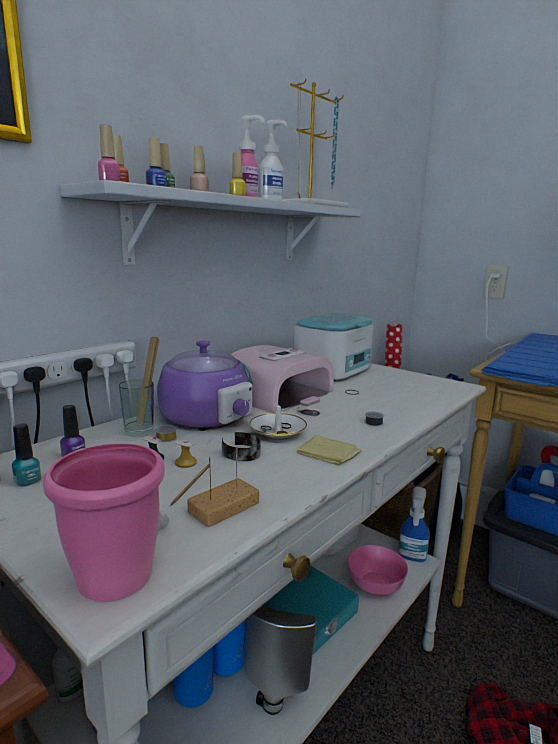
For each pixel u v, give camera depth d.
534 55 1.470
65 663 0.797
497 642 1.325
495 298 1.679
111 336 0.894
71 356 0.809
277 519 0.560
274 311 1.243
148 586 0.449
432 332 1.858
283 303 1.265
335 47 1.226
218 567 0.481
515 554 1.437
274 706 0.797
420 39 1.539
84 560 0.406
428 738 1.065
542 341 1.485
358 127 1.371
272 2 1.037
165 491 0.617
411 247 1.777
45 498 0.594
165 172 0.805
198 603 0.488
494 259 1.659
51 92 0.735
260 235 1.148
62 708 0.806
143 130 0.863
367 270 1.565
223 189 1.033
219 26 0.945
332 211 1.119
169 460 0.702
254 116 0.931
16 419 0.789
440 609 1.439
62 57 0.737
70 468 0.444
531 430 1.690
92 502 0.381
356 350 1.129
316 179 1.270
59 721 0.784
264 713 0.804
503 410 1.230
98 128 0.801
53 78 0.733
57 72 0.736
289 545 0.604
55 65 0.732
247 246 1.122
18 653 0.378
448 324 1.810
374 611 1.031
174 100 0.900
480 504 1.848
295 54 1.121
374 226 1.545
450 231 1.738
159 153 0.793
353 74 1.305
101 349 0.852
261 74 1.052
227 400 0.785
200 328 1.059
